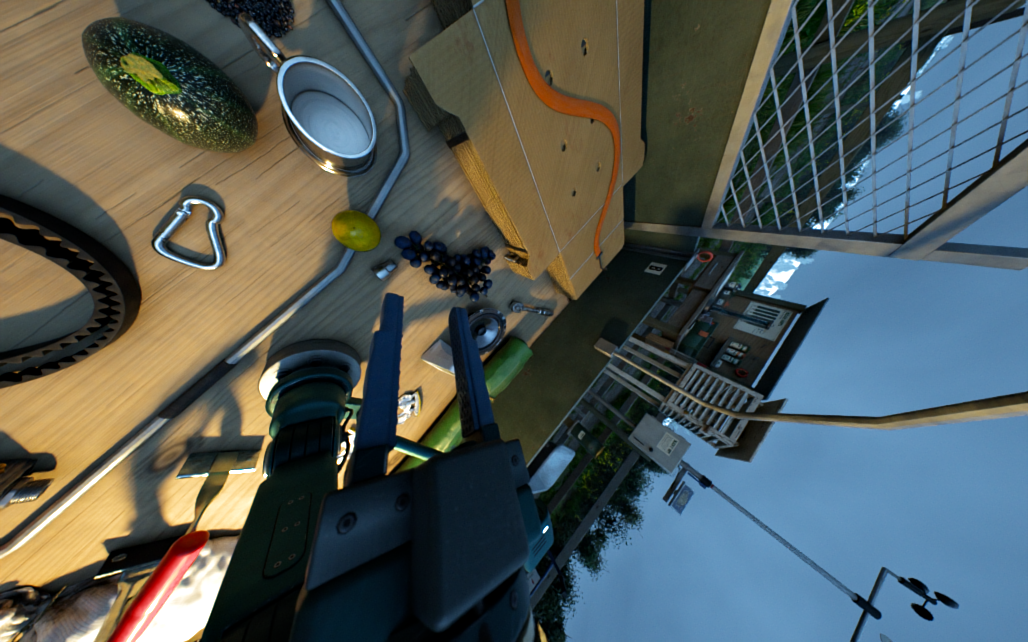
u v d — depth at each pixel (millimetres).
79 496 301
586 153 494
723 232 670
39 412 260
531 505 91
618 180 615
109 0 192
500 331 640
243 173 276
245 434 404
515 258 584
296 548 168
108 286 237
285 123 278
